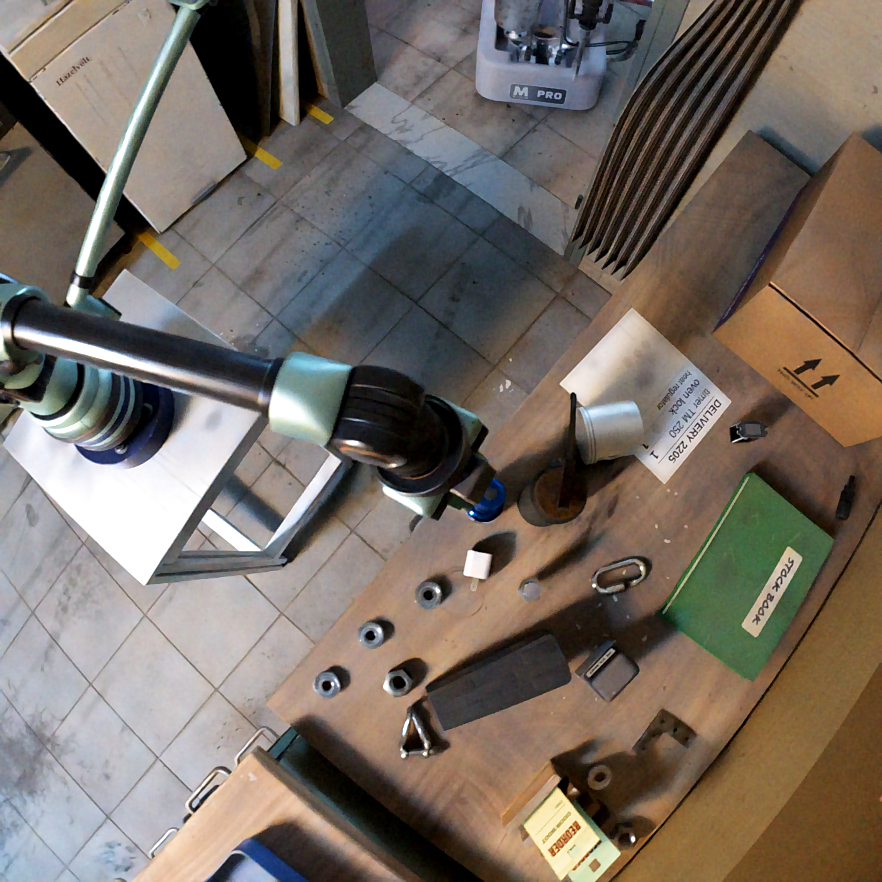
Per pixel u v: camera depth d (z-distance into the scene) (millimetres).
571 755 601
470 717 551
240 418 819
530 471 666
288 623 1455
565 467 514
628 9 1885
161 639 1444
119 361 292
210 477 802
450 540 651
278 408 290
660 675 617
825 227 556
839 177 571
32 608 1455
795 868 364
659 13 759
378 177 1715
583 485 535
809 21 597
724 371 688
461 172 1716
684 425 674
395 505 1516
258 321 1621
